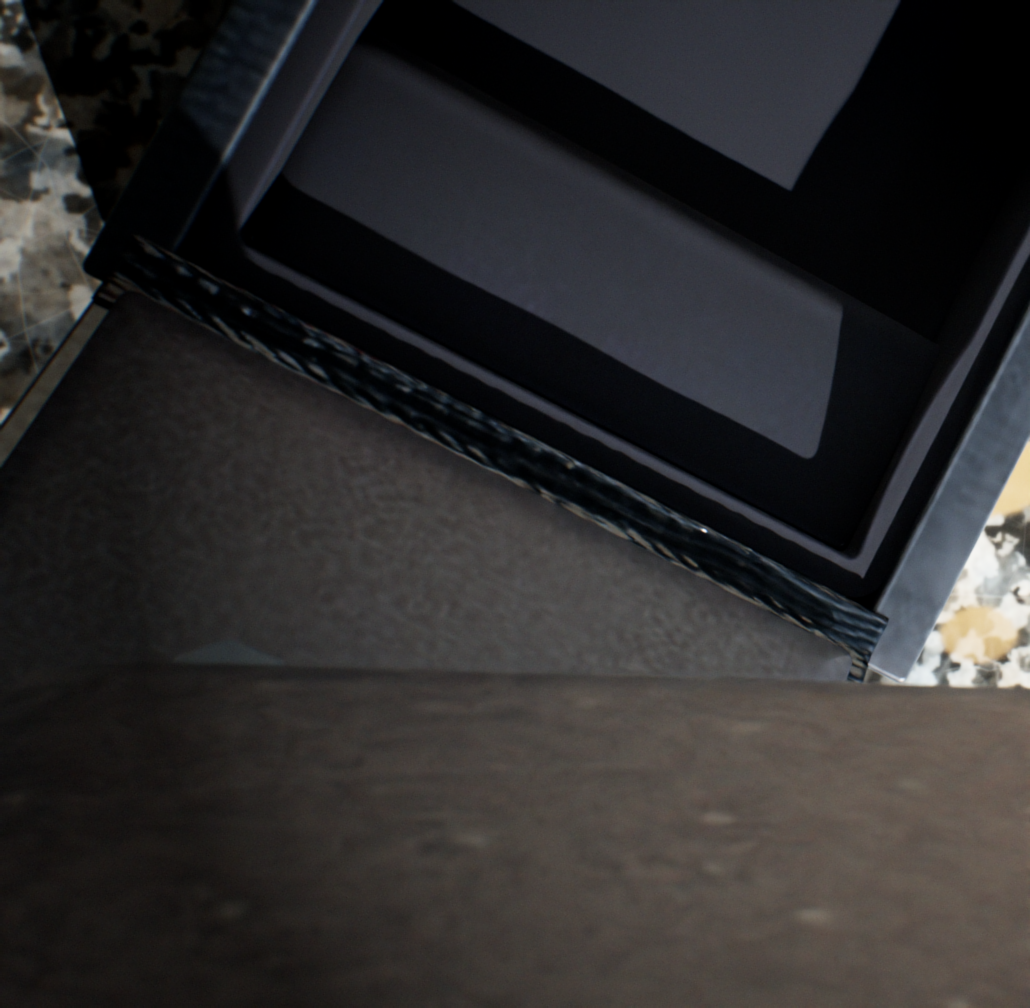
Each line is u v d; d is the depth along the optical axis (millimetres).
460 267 258
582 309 263
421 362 250
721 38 279
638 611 245
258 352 242
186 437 228
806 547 263
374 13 262
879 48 285
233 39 240
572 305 263
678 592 250
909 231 287
